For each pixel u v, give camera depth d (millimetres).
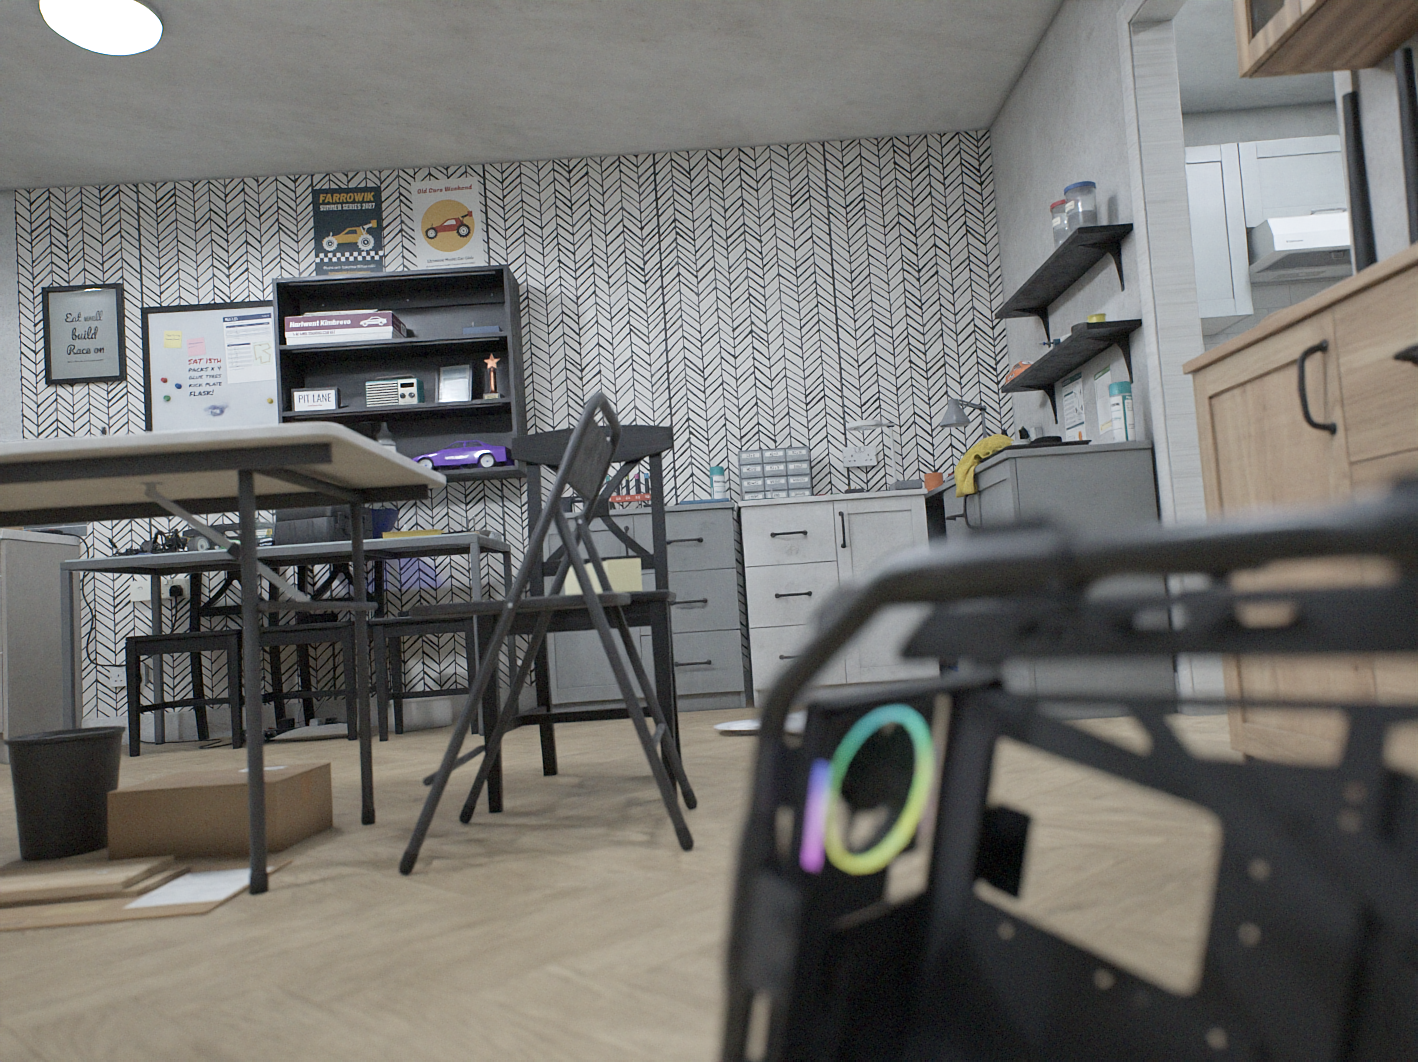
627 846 1875
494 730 2207
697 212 4792
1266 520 353
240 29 3651
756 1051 985
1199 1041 511
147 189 4803
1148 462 3257
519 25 3721
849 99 4428
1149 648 416
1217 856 504
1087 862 1569
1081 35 3660
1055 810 1940
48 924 1625
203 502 2347
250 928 1530
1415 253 1430
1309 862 476
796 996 555
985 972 595
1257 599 388
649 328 4754
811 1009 565
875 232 4783
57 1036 1167
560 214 4792
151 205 4797
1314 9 1918
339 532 4028
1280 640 382
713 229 4786
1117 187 3430
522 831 2074
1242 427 1940
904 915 609
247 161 4642
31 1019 1229
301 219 4792
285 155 4605
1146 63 3254
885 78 4273
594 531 4270
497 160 4778
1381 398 1535
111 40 3505
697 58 4017
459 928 1448
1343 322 1612
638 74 4105
